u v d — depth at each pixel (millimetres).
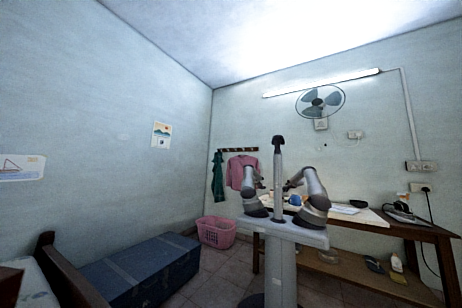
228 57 1891
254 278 1266
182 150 2012
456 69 1262
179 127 1988
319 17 1357
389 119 1419
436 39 1356
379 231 992
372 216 1088
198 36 1598
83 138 1160
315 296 1107
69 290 617
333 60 1764
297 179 1281
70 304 591
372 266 1142
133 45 1525
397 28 1436
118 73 1393
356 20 1373
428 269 1150
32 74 964
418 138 1301
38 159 967
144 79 1606
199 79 2391
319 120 1669
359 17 1345
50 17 1044
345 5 1251
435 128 1262
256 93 2219
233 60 1941
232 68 2100
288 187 1481
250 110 2219
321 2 1235
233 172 2102
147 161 1589
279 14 1342
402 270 1104
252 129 2144
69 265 727
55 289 723
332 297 1103
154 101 1694
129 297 828
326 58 1808
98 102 1253
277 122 1974
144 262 1056
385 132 1417
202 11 1338
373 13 1307
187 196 2047
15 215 884
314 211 810
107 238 1258
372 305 1048
